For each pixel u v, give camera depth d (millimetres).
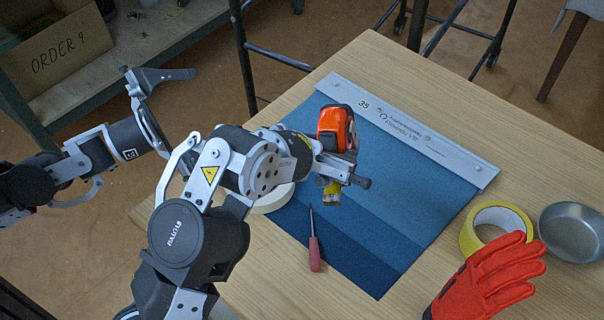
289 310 725
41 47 1743
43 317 697
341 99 914
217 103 2191
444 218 796
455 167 832
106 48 1945
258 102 2192
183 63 2323
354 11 2502
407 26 2440
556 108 2156
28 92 1799
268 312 723
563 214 785
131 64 1919
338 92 923
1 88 1587
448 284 623
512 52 2338
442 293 634
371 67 980
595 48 2346
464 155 845
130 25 2036
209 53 2356
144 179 1985
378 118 889
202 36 2097
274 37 2409
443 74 968
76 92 1846
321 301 731
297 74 2278
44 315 689
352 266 758
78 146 675
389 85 954
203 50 2367
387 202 813
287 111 923
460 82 956
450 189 823
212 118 2147
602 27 2422
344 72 973
